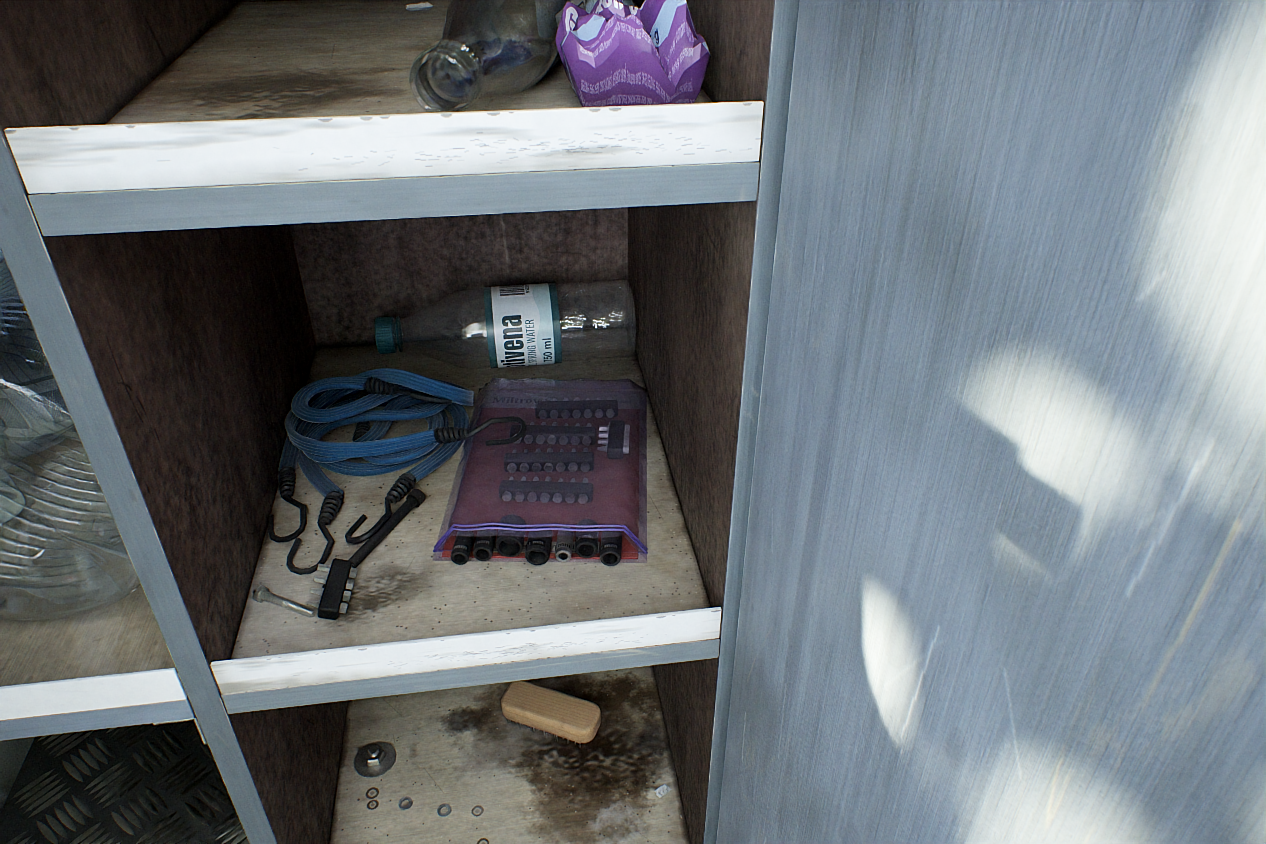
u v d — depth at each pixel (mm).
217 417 577
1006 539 260
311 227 815
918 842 341
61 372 411
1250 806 189
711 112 390
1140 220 196
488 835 782
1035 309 233
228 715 553
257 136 368
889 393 314
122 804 825
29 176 364
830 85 325
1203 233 181
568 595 611
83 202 372
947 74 256
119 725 543
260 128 366
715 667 604
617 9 452
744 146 401
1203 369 185
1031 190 229
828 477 375
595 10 464
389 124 373
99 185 369
